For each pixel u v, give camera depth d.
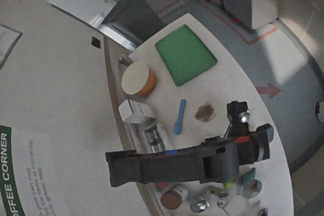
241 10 0.987
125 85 0.637
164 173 0.207
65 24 0.493
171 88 0.610
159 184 0.443
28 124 0.204
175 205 0.384
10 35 0.127
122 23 1.154
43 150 0.223
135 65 0.630
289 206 0.211
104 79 0.658
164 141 0.527
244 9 0.917
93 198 0.281
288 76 0.953
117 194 0.367
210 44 0.553
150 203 0.450
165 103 0.611
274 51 1.064
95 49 0.699
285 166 0.300
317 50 0.518
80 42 0.585
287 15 0.716
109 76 0.700
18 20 0.149
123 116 0.492
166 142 0.537
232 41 1.358
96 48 0.713
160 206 0.469
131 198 0.403
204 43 0.568
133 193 0.427
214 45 0.542
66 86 0.408
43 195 0.143
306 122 0.758
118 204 0.339
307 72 0.784
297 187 0.444
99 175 0.359
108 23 1.206
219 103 0.494
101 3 1.323
